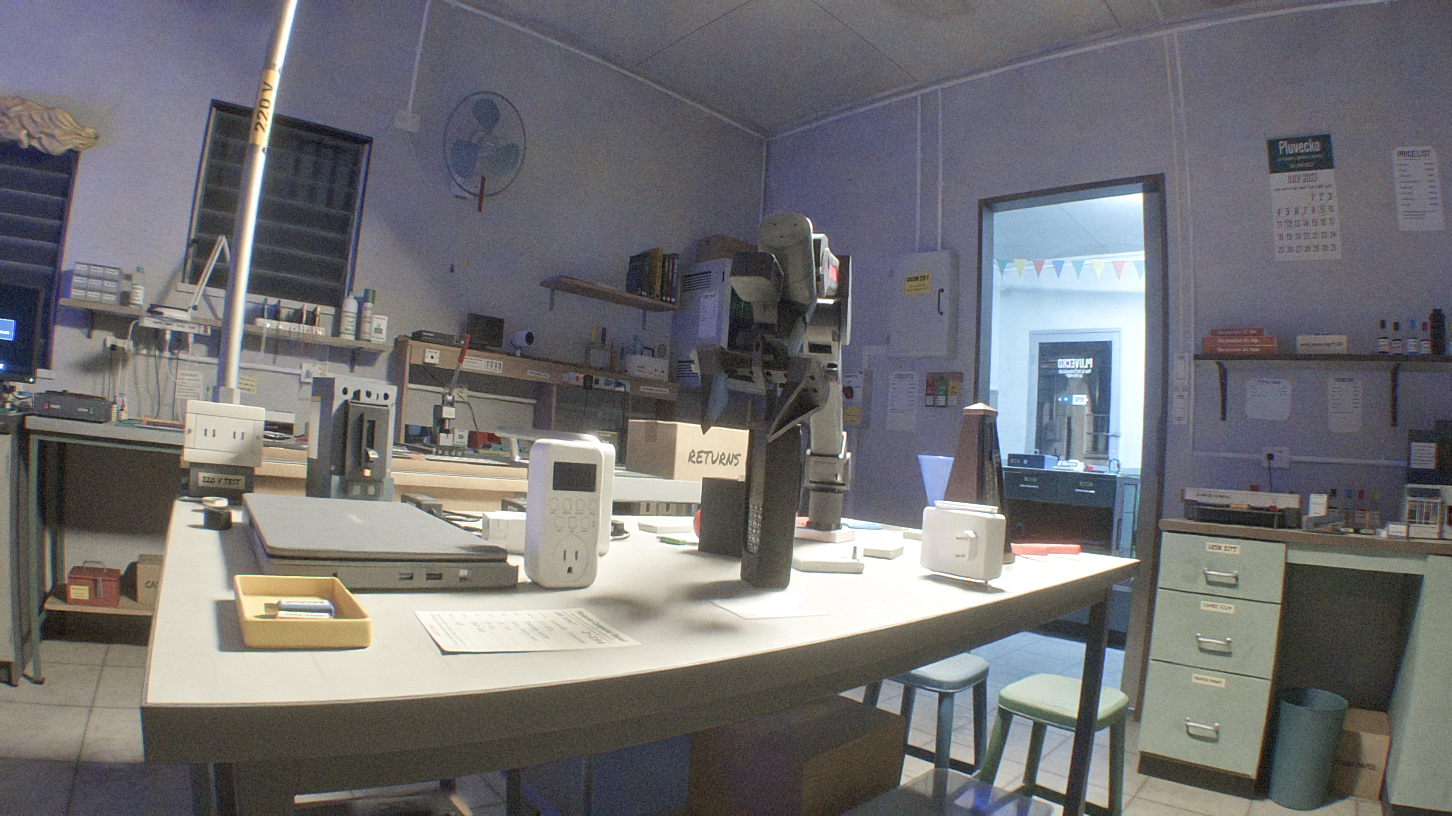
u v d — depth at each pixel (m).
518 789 1.261
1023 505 4.974
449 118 2.943
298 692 0.317
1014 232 5.990
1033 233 5.930
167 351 2.264
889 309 3.725
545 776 1.650
